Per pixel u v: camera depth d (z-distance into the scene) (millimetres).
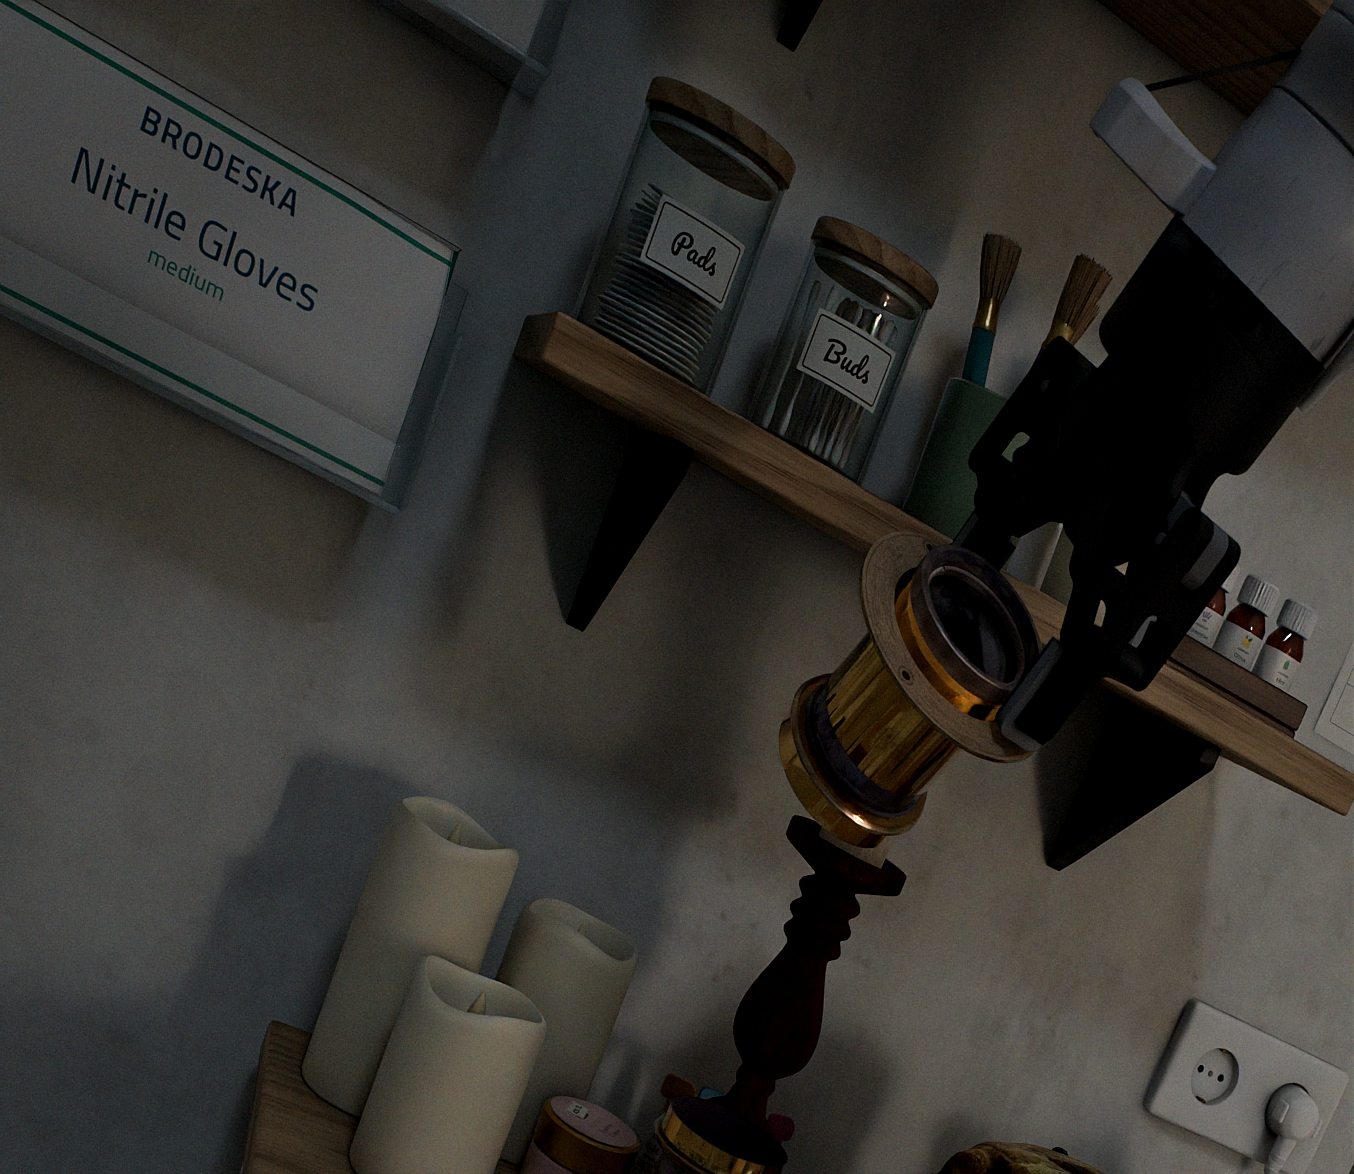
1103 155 989
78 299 793
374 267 827
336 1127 874
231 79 847
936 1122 1151
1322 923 1197
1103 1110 1189
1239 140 575
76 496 882
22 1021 952
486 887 886
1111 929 1147
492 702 977
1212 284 574
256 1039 995
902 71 941
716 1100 942
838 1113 1126
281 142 862
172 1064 984
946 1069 1141
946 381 1001
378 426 849
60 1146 979
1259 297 570
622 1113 1079
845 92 936
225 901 966
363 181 878
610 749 1006
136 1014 970
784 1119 1033
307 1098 889
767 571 1003
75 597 896
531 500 950
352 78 863
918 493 924
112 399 873
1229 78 965
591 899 1031
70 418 870
